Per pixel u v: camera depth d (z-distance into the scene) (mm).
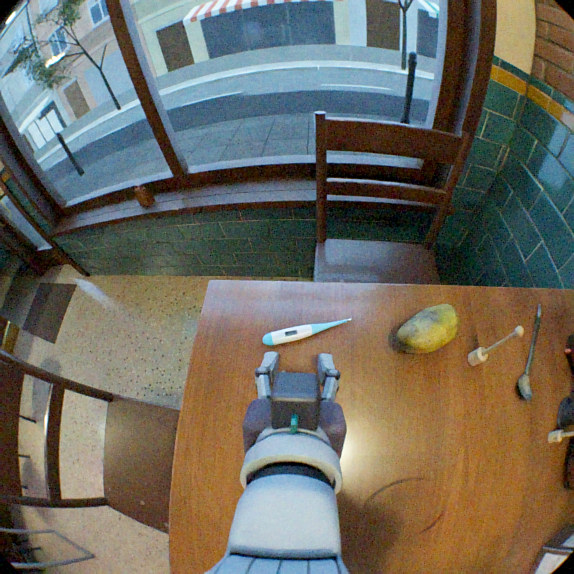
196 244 1078
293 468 77
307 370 290
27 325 1311
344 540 168
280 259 1128
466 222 770
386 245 733
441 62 373
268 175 826
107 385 1028
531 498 111
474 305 301
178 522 188
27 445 754
